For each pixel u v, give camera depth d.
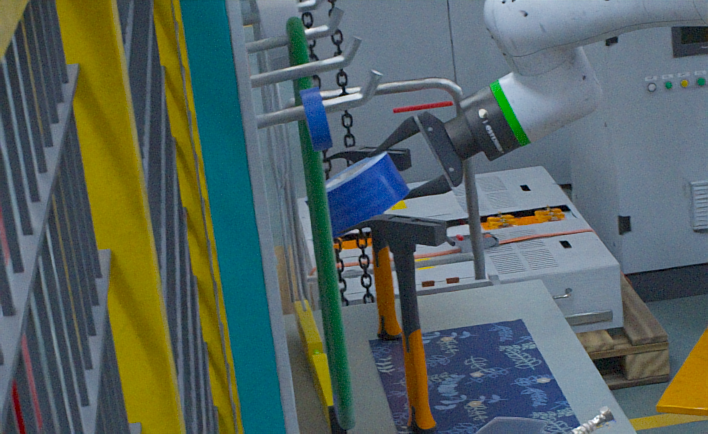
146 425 0.926
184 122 2.287
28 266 0.553
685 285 5.117
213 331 2.400
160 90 2.060
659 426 4.331
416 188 2.484
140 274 0.894
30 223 0.583
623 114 4.902
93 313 0.799
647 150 4.947
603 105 4.985
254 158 1.532
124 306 0.900
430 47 6.008
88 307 0.765
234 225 1.554
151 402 0.921
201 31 1.486
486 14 2.340
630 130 4.922
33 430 0.525
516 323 2.702
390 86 3.915
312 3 2.166
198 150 3.733
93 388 0.713
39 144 0.655
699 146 4.953
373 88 1.662
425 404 2.355
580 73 2.375
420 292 3.677
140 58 1.642
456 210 5.148
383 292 2.675
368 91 1.662
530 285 2.854
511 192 5.249
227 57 1.496
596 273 4.554
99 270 0.843
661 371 4.566
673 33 4.815
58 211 0.707
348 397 2.099
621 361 4.610
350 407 2.111
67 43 0.846
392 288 2.676
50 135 0.694
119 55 0.852
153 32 2.113
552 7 2.277
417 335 2.314
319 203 2.029
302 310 2.731
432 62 6.029
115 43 0.848
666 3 2.196
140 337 0.907
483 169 6.188
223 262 1.566
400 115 6.094
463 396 2.468
